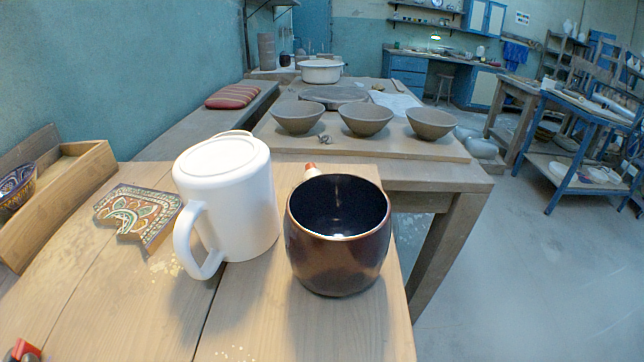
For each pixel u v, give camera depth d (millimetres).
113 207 240
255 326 161
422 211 554
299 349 150
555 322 854
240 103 885
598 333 739
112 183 299
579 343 733
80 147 293
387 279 200
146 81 581
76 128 364
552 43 3092
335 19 3214
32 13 176
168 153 586
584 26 2669
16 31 156
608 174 1495
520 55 3253
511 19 2983
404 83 3235
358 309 177
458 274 1143
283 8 2118
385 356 147
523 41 3154
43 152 274
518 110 3941
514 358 759
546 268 1128
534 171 2051
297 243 149
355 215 220
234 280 193
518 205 1609
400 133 628
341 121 683
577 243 1263
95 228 222
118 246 206
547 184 1866
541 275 1093
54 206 203
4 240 122
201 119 786
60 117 316
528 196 1706
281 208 271
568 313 877
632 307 781
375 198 191
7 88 176
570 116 2158
